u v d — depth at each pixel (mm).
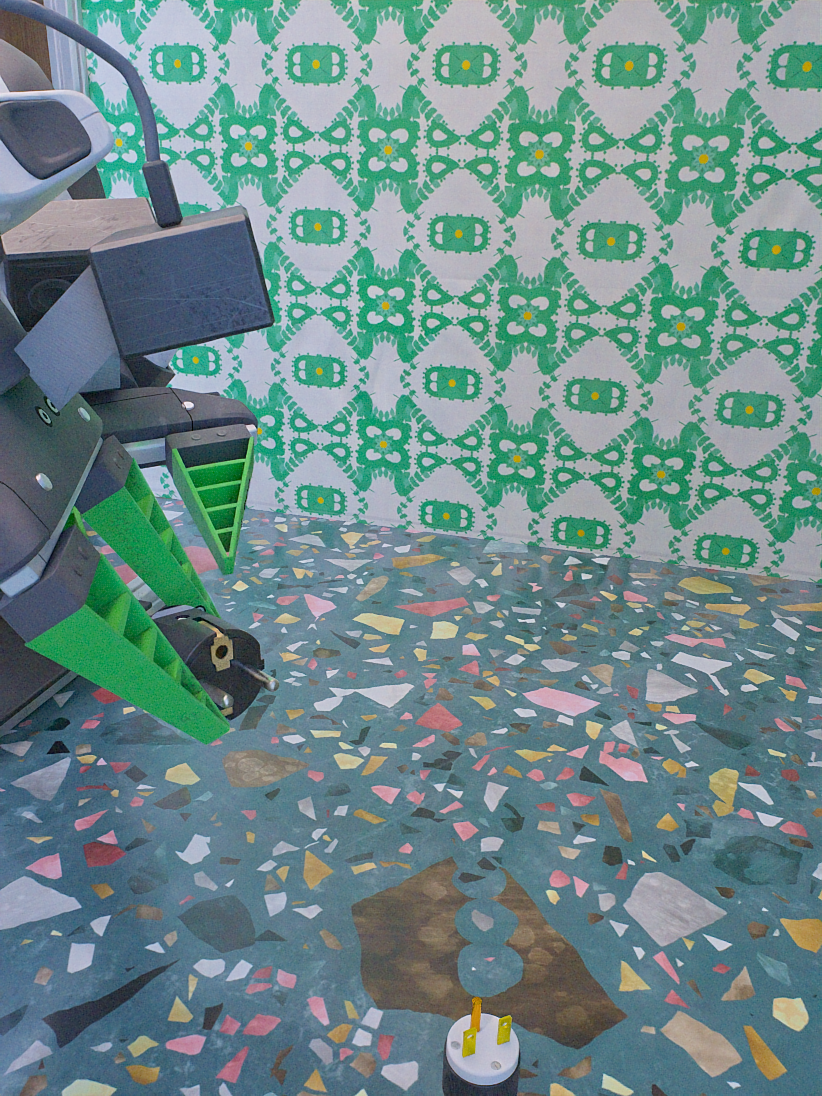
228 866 618
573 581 1059
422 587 1032
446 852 636
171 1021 506
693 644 926
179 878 606
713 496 1072
